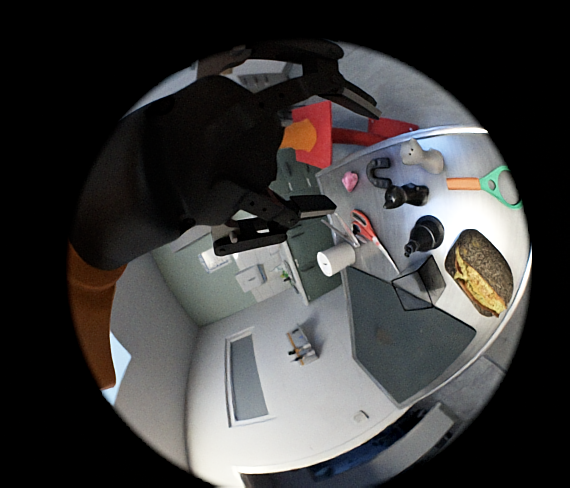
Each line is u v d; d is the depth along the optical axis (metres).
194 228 1.243
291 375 0.966
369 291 0.452
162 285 1.386
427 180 0.140
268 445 0.408
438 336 0.205
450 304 0.172
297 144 0.477
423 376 0.256
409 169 0.159
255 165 0.053
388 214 0.264
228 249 0.092
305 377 0.920
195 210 0.056
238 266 1.873
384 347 0.466
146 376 0.476
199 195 0.051
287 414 0.648
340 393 0.715
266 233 0.103
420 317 0.260
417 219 0.200
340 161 0.295
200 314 1.850
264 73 0.495
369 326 0.535
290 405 0.716
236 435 0.467
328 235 1.569
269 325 1.617
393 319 0.371
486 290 0.069
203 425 0.493
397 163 0.174
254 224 0.110
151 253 1.293
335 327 1.305
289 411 0.670
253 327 1.695
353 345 0.828
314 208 0.103
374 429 0.373
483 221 0.070
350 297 0.608
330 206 0.110
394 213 0.247
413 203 0.161
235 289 1.961
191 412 0.592
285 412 0.666
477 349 0.088
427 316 0.237
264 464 0.244
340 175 0.335
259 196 0.064
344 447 0.322
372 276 0.410
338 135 0.483
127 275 0.749
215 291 1.853
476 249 0.081
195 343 1.574
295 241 1.453
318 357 1.063
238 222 0.101
